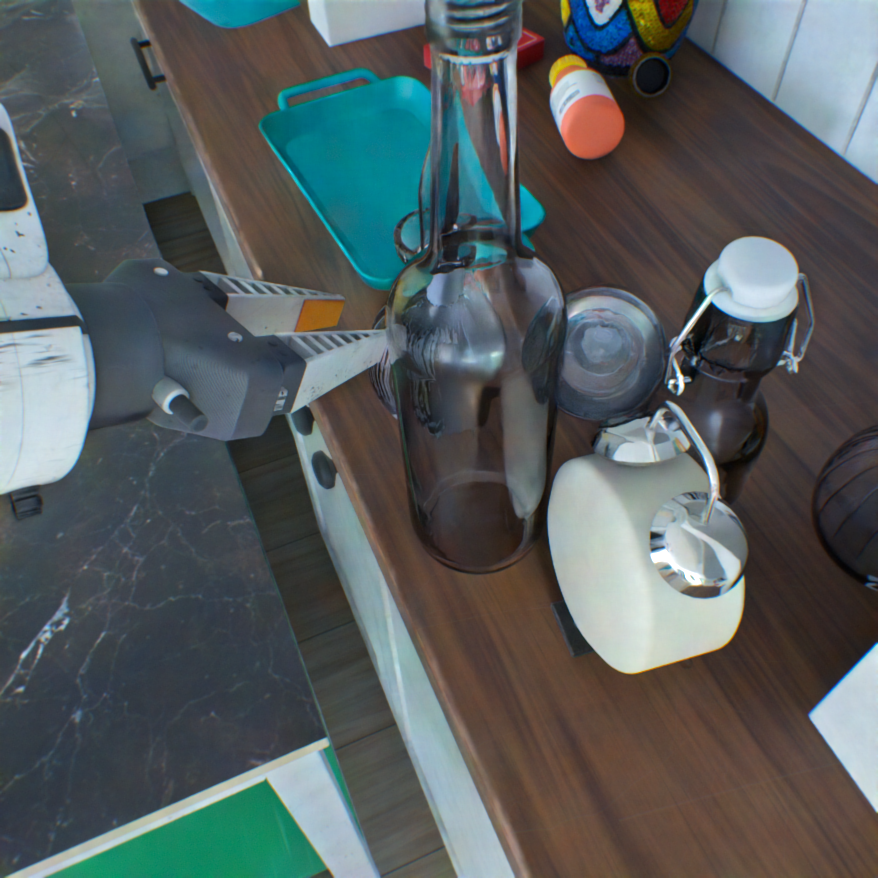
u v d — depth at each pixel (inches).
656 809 14.52
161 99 80.87
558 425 19.88
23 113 40.64
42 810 20.55
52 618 23.77
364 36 31.78
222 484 26.48
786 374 20.64
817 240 23.73
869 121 24.93
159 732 21.65
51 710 22.11
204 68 30.89
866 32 23.99
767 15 27.29
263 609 23.73
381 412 20.31
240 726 21.68
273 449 66.81
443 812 41.24
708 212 24.68
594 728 15.42
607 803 14.61
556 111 26.09
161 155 84.49
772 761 14.95
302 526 62.22
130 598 24.09
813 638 16.36
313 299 16.25
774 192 25.16
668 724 15.42
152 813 20.48
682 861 14.00
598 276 23.09
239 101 29.38
